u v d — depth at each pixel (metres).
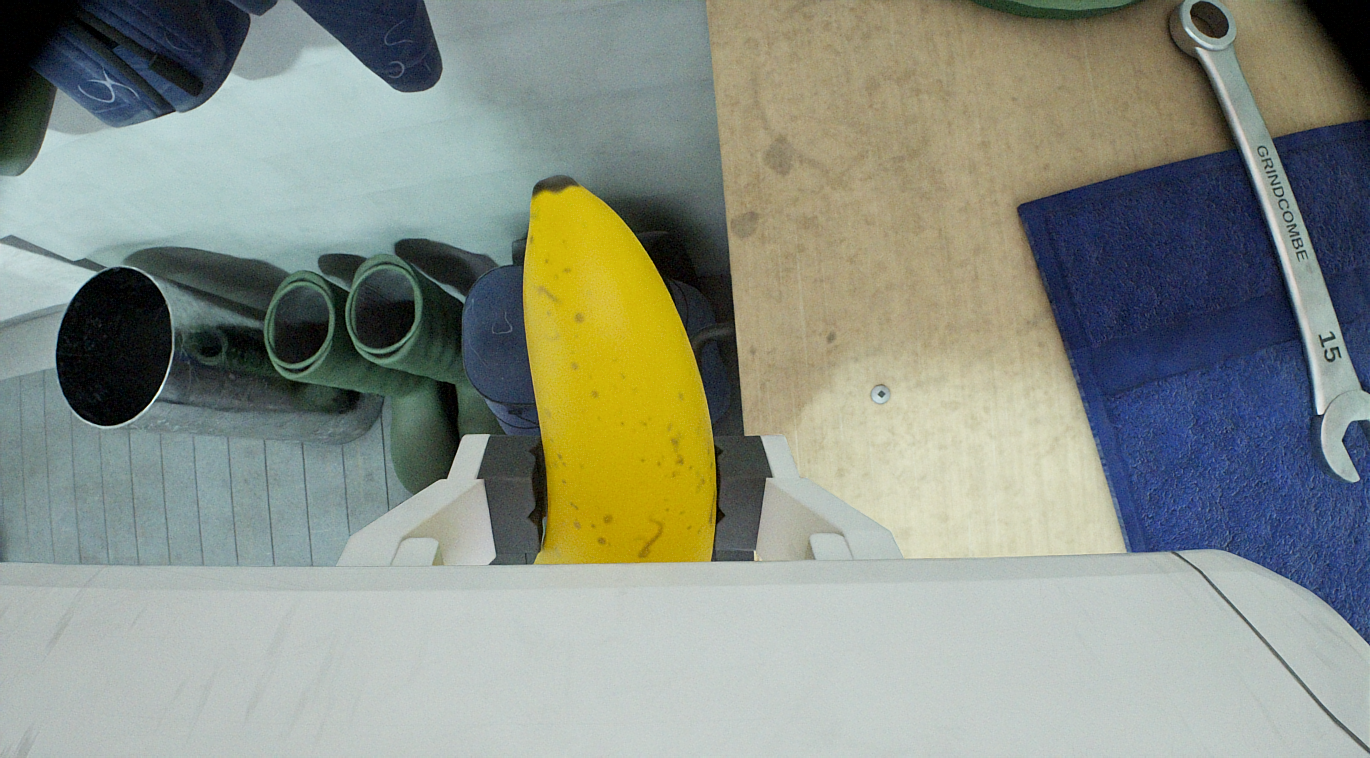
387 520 0.104
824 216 0.245
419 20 0.353
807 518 0.114
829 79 0.244
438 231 0.874
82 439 1.279
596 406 0.104
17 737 0.060
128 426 0.749
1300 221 0.218
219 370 0.808
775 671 0.075
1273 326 0.225
